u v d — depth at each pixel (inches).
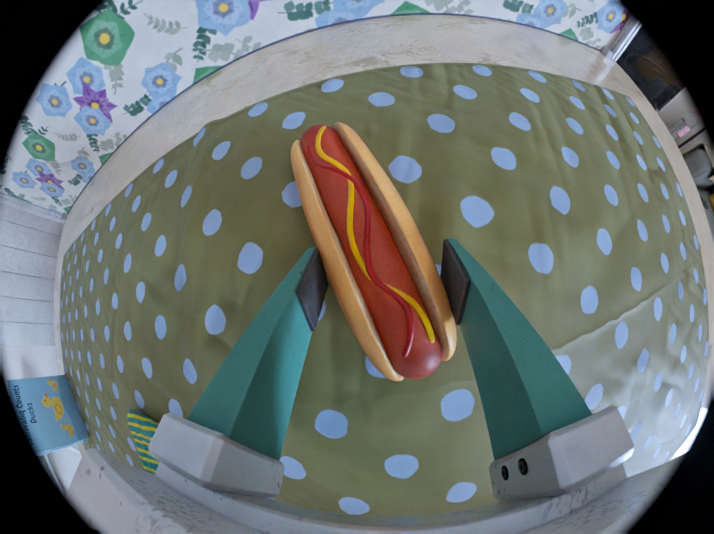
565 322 3.89
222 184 5.77
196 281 5.28
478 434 3.81
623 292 3.62
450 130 5.04
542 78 5.00
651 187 3.68
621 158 4.09
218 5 4.08
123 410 5.24
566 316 3.91
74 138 5.34
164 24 3.59
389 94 5.50
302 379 4.55
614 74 4.58
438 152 4.97
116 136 7.76
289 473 4.18
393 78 5.62
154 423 4.56
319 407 4.41
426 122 5.17
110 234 6.83
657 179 3.62
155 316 5.47
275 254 5.11
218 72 7.57
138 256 6.05
